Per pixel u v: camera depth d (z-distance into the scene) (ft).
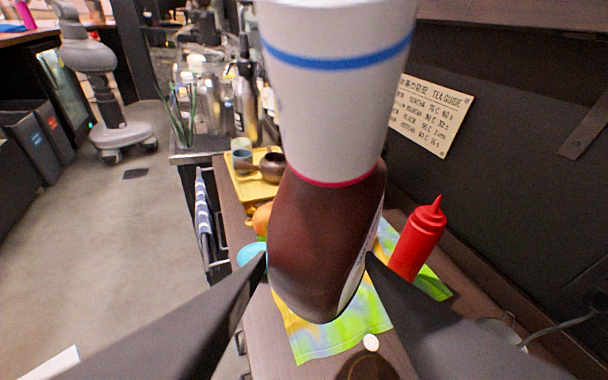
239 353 1.986
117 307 3.878
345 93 0.193
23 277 4.135
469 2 0.809
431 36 1.655
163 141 8.532
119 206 5.725
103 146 6.618
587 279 1.111
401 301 0.275
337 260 0.360
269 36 0.184
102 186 6.258
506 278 1.439
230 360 3.436
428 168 1.853
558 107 1.123
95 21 9.760
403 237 1.329
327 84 0.187
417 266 1.349
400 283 0.317
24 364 3.192
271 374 1.088
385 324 1.307
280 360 1.135
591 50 1.002
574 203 1.125
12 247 4.583
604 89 0.987
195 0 8.563
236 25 8.225
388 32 0.165
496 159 1.402
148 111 10.647
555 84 1.119
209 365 0.217
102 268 4.402
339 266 0.365
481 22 0.786
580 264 1.139
